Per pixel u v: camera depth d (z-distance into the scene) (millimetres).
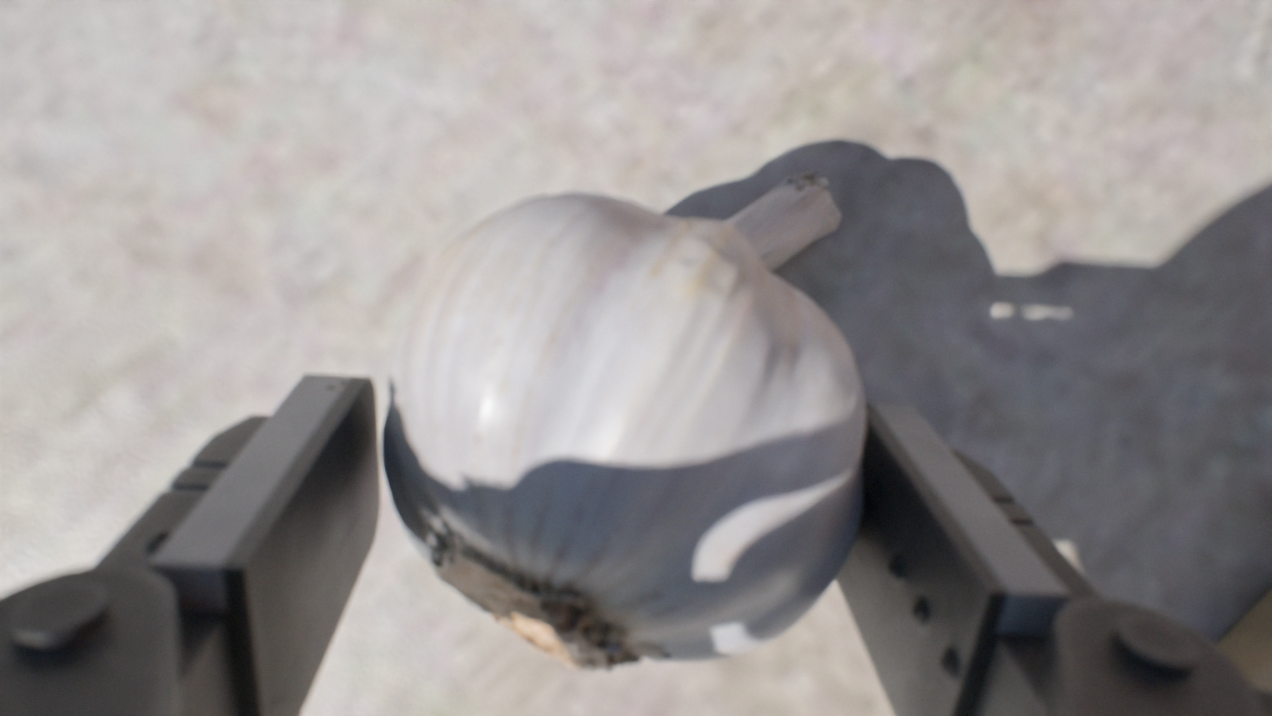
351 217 122
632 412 63
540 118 124
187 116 122
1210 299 127
